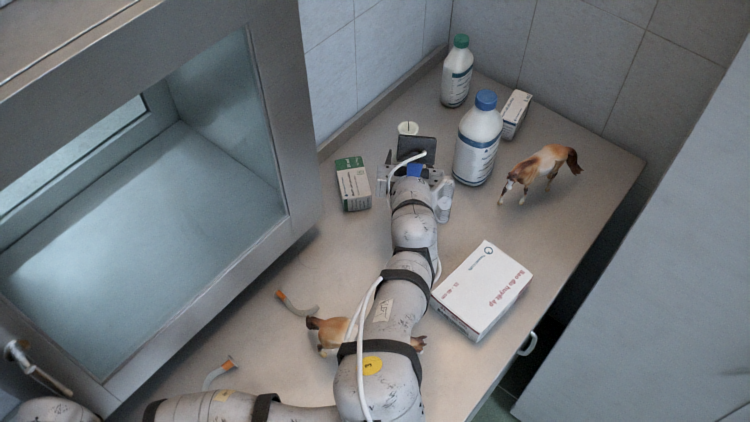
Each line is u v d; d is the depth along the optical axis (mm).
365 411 555
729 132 688
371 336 636
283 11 730
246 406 616
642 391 1201
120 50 566
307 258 1145
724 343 935
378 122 1367
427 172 1051
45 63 519
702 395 1067
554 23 1250
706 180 758
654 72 1161
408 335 639
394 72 1364
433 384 994
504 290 1048
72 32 544
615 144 1357
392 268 775
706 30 1025
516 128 1311
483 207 1220
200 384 990
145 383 988
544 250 1157
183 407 610
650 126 1255
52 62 519
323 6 1021
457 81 1322
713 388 1031
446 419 957
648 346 1086
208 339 1041
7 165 527
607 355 1203
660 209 848
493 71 1470
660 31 1092
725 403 1034
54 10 568
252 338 1043
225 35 678
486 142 1134
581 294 1843
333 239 1171
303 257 1146
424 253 850
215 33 658
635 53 1163
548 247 1161
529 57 1361
